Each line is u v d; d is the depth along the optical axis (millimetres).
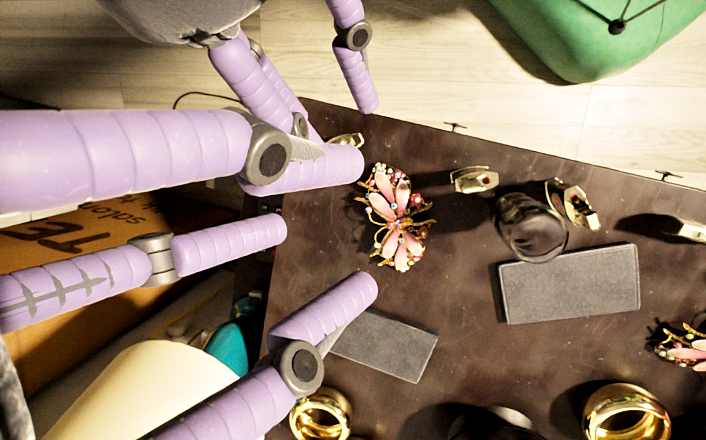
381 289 373
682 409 354
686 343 317
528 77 843
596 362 355
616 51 656
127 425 282
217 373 346
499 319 360
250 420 74
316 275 382
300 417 440
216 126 66
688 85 793
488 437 372
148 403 300
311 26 894
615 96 823
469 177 276
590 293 327
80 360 616
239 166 73
